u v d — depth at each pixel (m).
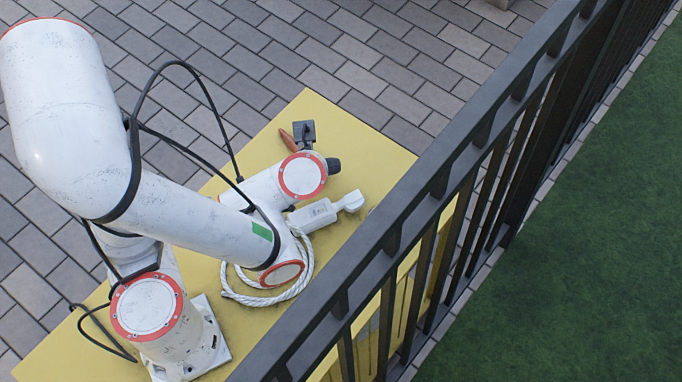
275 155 1.377
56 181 0.642
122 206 0.676
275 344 0.602
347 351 0.884
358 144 1.388
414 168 0.699
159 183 0.730
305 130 1.165
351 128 1.410
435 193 0.816
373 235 0.658
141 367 1.150
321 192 1.328
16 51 0.689
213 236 0.819
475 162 0.854
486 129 0.823
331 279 0.634
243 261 0.909
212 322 1.167
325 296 0.625
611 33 1.141
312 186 1.012
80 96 0.664
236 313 1.198
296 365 0.720
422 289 1.141
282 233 0.987
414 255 1.252
